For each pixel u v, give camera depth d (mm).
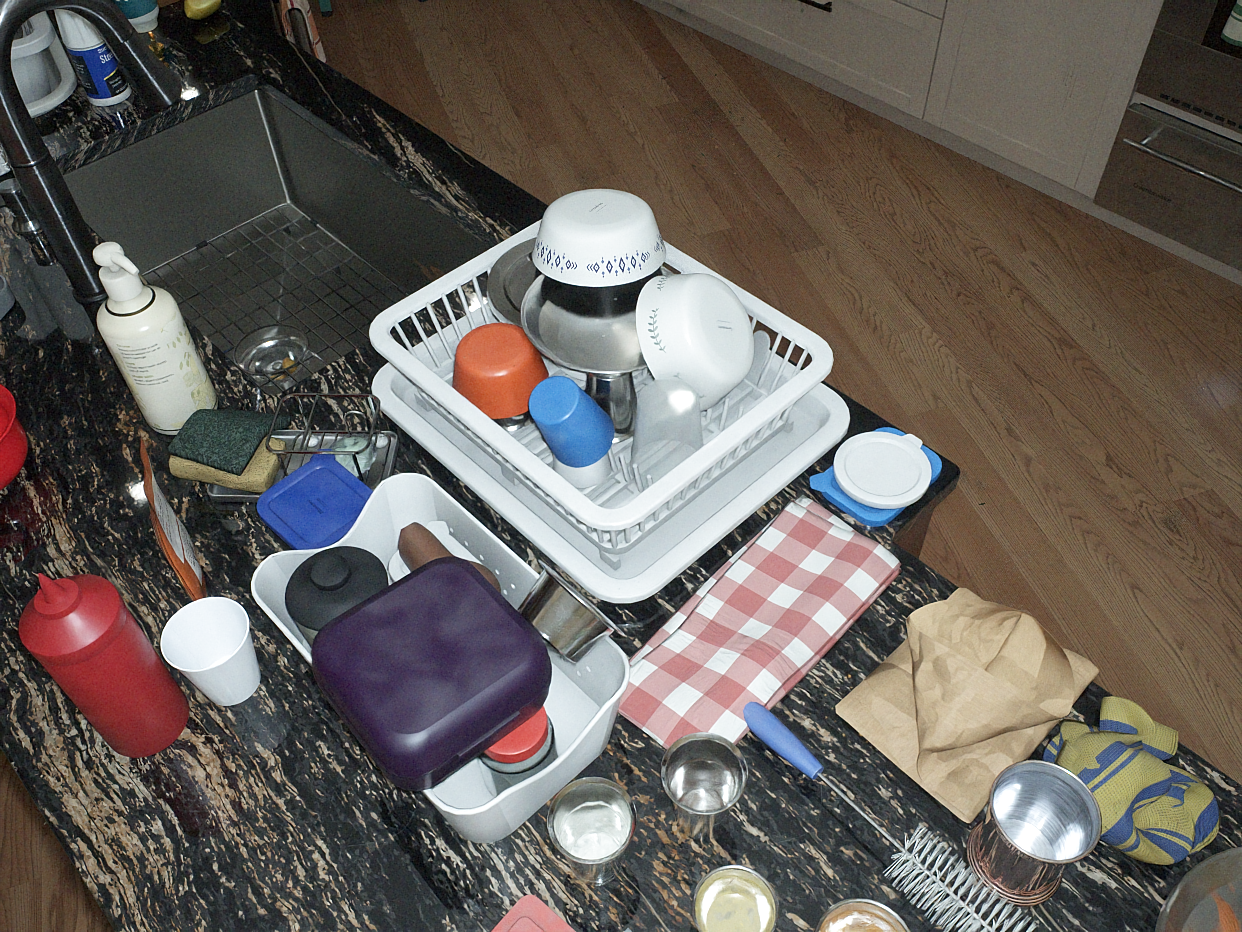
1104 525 2288
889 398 2547
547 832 955
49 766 1010
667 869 931
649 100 3419
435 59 3624
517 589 1042
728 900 910
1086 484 2361
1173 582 2190
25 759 1016
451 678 855
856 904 852
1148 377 2565
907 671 1034
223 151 1858
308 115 1749
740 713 1000
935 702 969
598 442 1119
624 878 927
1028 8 2688
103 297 1443
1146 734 963
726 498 1188
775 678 1014
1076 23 2619
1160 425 2466
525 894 921
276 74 1811
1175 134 2542
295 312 1785
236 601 1124
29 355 1379
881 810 959
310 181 1895
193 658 1043
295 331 1786
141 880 938
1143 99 2595
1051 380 2569
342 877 935
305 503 1117
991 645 1059
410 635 882
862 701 1017
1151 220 2705
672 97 3426
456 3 3874
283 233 1953
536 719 917
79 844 961
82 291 1433
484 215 1541
